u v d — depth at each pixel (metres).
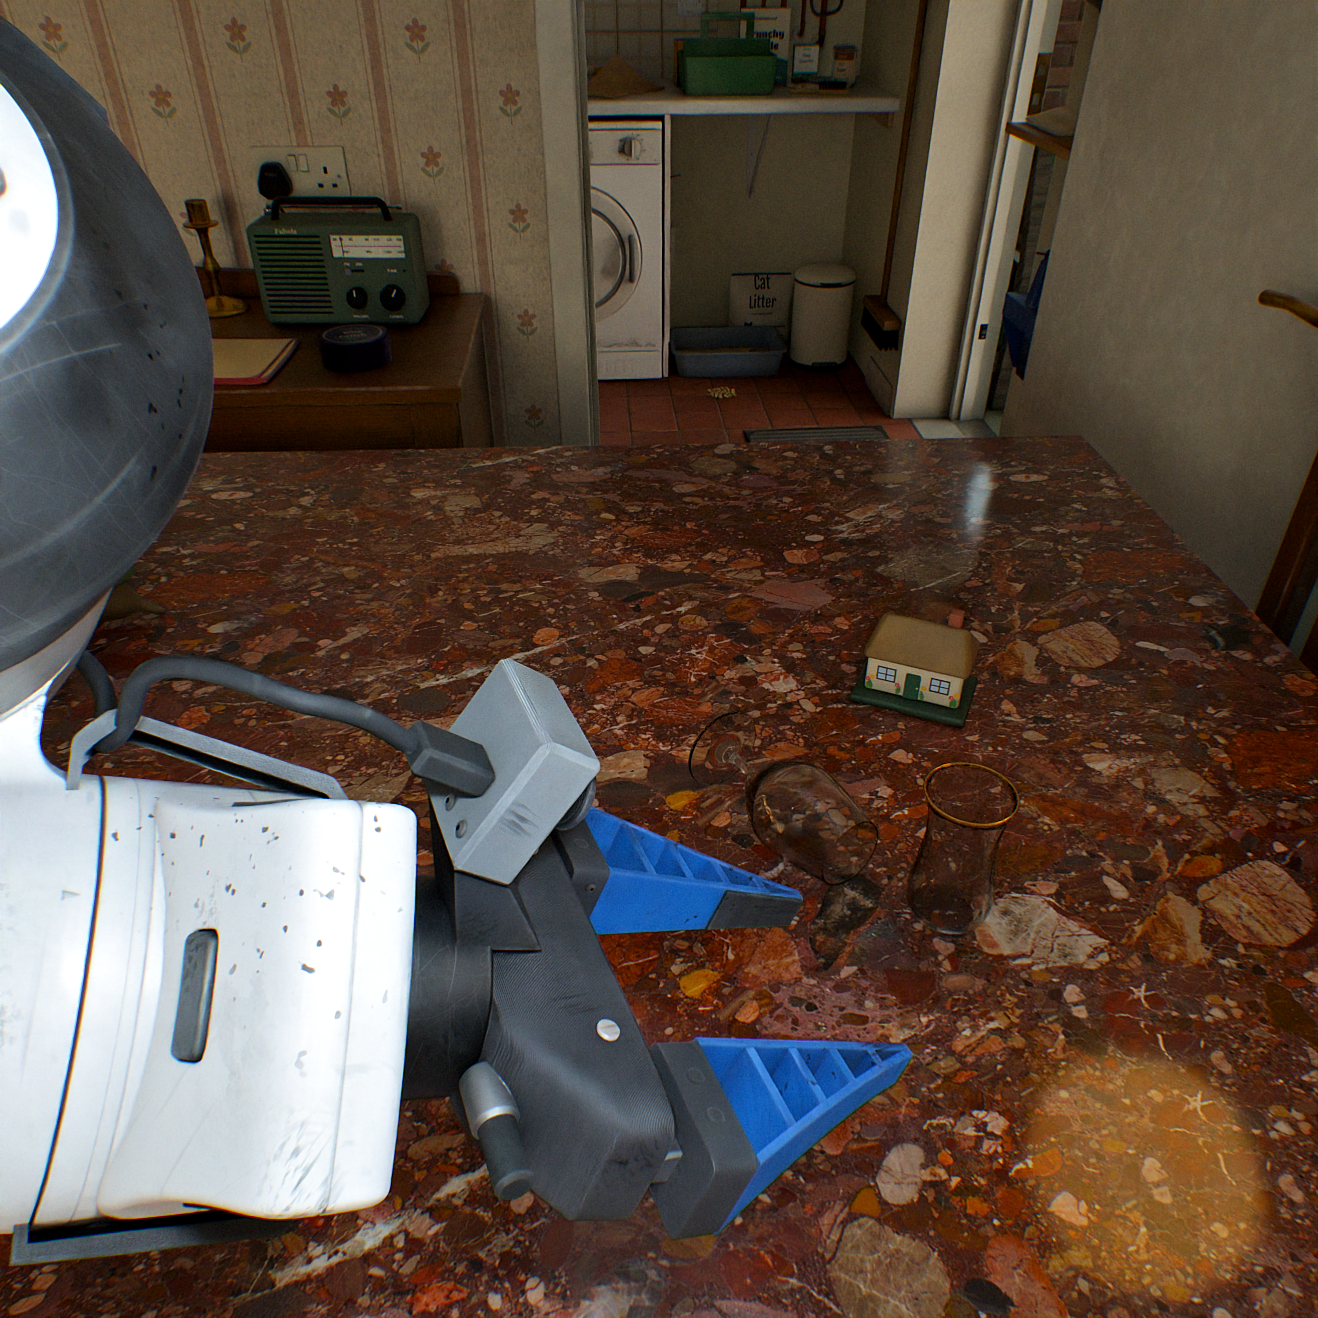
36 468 0.131
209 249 1.631
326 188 1.685
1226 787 0.787
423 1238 0.516
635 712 0.863
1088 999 0.631
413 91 1.623
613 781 0.793
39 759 0.209
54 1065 0.179
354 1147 0.160
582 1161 0.228
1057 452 1.294
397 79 1.613
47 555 0.137
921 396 3.470
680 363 3.794
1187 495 1.453
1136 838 0.743
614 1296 0.494
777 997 0.632
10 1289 0.499
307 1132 0.157
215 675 0.197
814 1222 0.522
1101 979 0.643
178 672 0.199
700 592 1.021
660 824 0.754
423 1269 0.504
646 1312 0.489
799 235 4.086
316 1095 0.158
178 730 0.219
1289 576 1.046
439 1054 0.235
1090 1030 0.613
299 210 1.709
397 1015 0.168
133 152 1.648
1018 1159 0.549
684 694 0.883
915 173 3.171
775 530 1.127
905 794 0.780
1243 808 0.768
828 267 3.734
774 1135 0.253
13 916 0.183
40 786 0.207
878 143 3.563
